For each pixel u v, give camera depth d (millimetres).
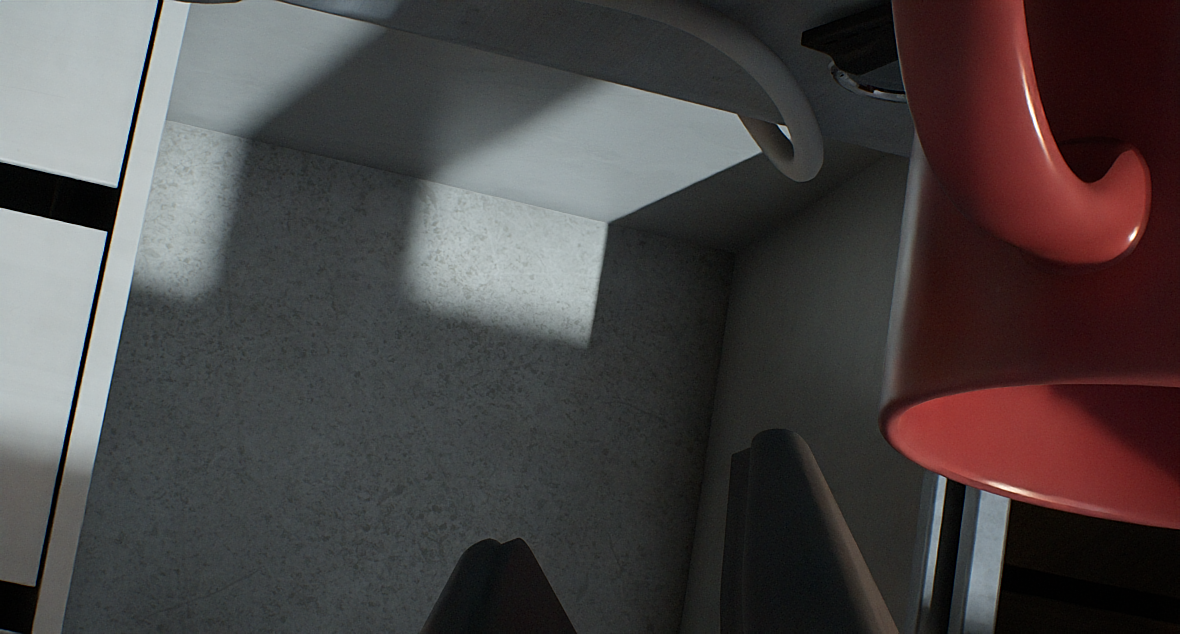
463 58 1874
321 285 2155
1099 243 259
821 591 92
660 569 2190
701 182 2080
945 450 317
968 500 1581
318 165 2176
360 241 2173
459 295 2189
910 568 1704
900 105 467
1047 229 253
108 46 1562
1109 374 259
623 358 2220
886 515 1770
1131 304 260
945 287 279
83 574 2047
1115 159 262
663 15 416
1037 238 256
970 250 277
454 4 453
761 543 98
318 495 2117
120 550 2060
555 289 2215
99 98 1554
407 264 2181
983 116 243
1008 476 325
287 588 2093
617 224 2241
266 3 1823
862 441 1850
